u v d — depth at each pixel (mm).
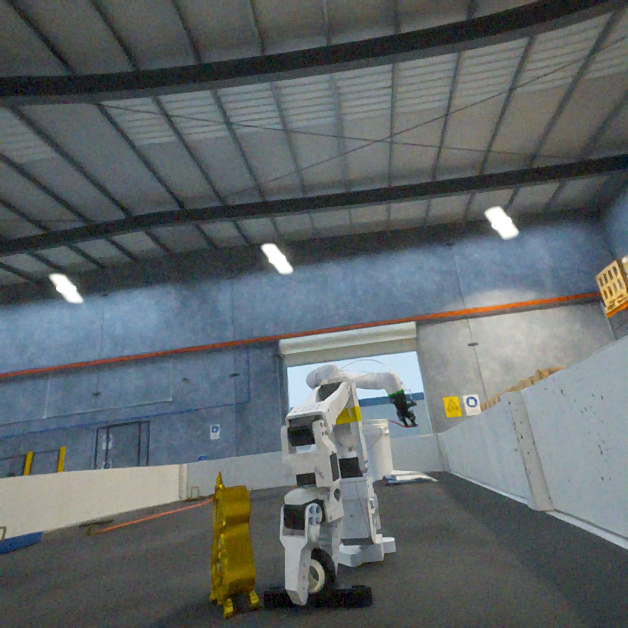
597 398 616
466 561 560
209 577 631
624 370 537
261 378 14075
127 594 613
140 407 14291
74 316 15683
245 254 15638
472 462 1839
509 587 452
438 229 14969
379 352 13778
